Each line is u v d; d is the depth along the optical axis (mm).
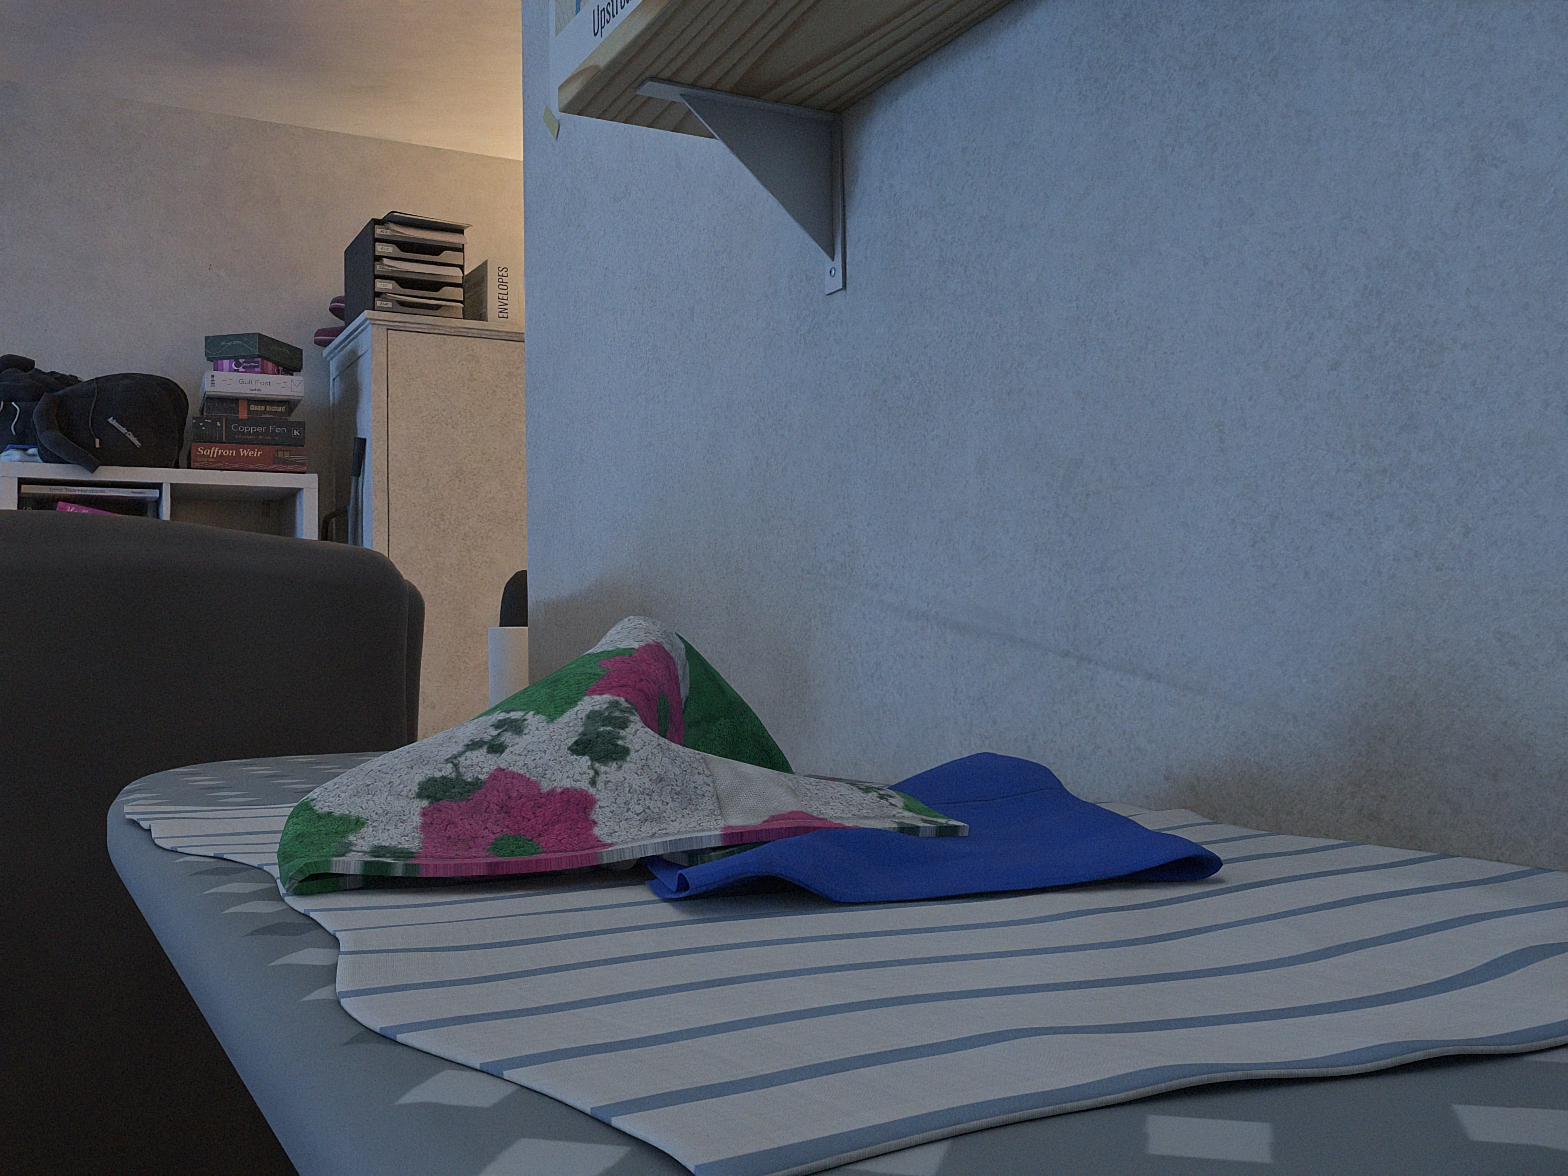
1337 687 598
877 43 841
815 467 979
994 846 463
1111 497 720
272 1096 271
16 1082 1072
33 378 3751
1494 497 536
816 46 844
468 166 4626
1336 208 600
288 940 362
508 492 4051
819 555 974
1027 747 777
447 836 442
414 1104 228
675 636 572
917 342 872
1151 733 694
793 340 1008
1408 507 568
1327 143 604
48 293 4017
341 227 4419
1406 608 569
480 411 4023
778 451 1026
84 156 4079
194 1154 1182
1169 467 684
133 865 551
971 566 822
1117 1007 276
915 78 876
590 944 346
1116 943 335
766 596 1040
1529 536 524
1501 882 409
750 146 927
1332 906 376
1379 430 581
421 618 1319
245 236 4281
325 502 4354
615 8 1299
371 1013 280
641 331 1245
